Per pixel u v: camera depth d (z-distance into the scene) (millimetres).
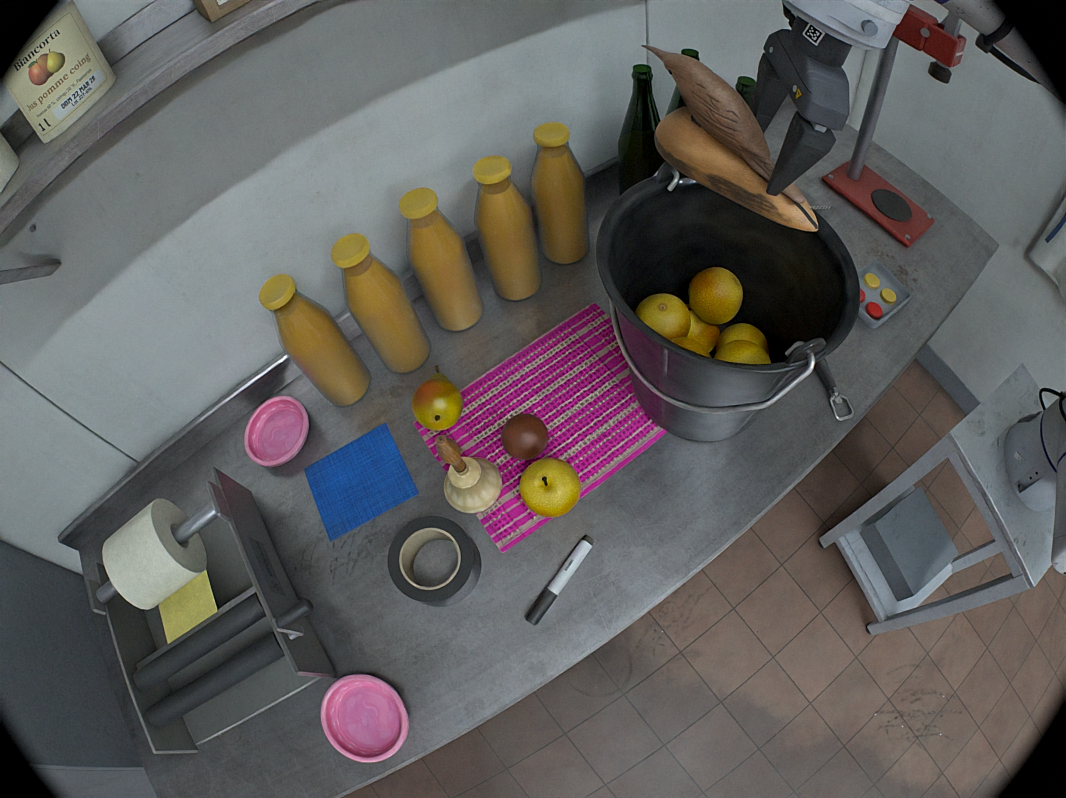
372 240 813
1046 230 896
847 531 1282
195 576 640
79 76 270
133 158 475
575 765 1283
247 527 690
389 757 594
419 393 761
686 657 1390
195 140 517
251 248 685
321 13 492
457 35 619
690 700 1328
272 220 675
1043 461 630
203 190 573
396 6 538
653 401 699
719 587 1471
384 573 720
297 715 630
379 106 644
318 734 615
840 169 965
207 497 812
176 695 549
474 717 613
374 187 741
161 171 514
